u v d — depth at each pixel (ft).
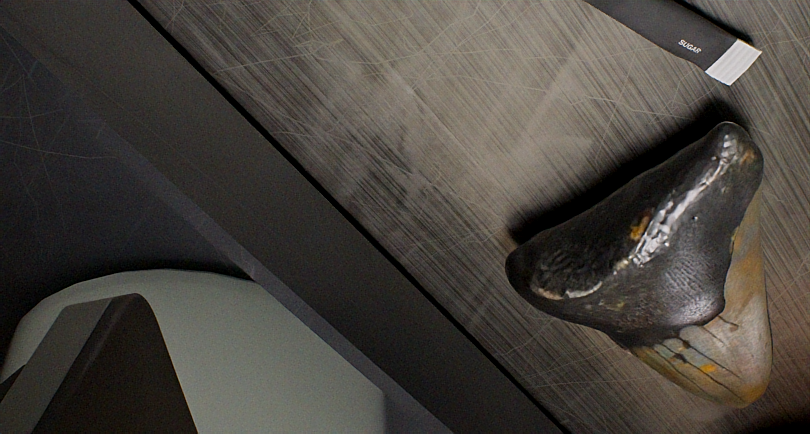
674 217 1.002
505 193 1.077
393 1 0.925
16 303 1.182
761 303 1.150
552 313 1.088
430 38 0.951
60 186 1.059
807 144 1.026
